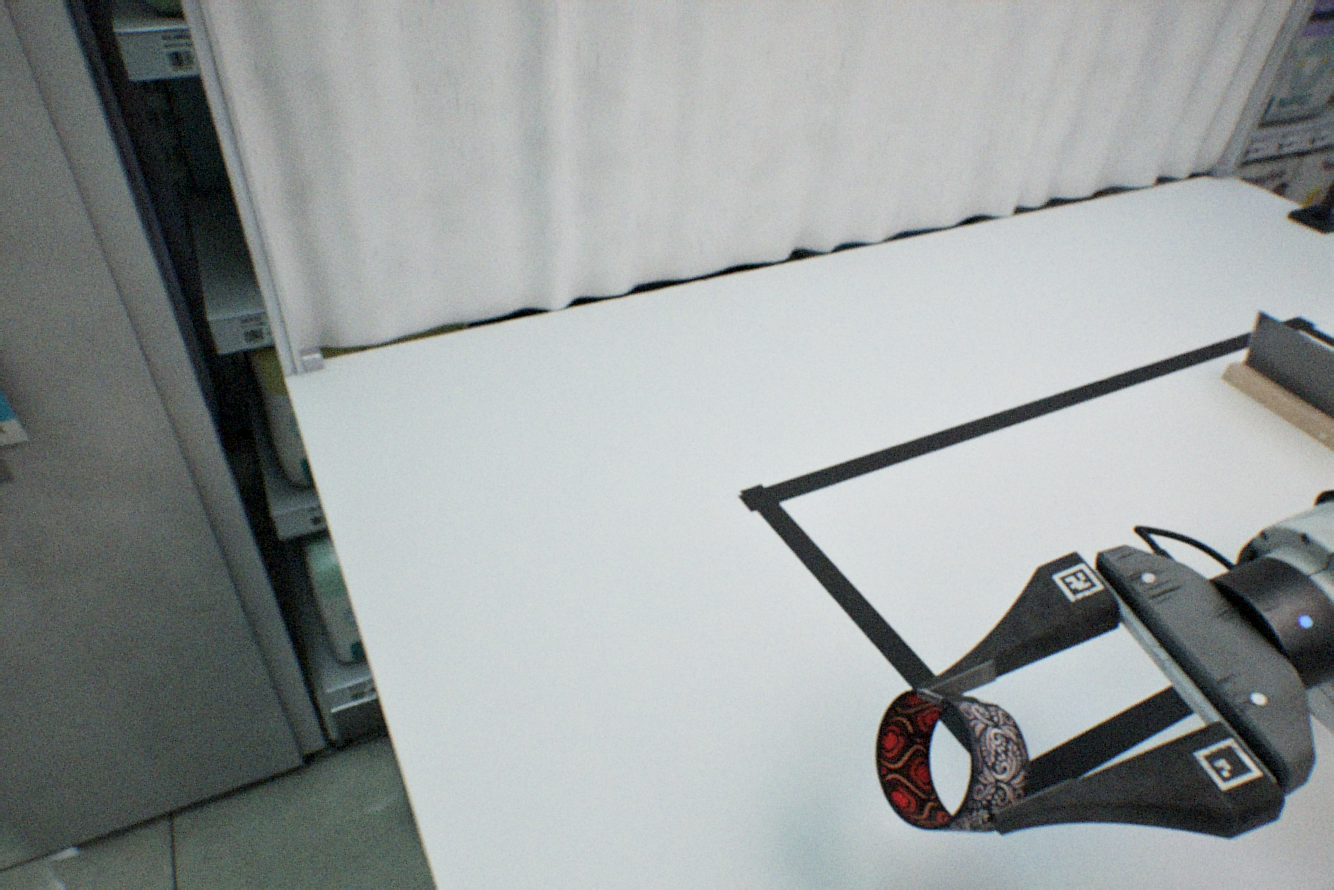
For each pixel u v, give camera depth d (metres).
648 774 0.569
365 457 0.799
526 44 0.833
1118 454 0.850
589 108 0.903
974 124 1.142
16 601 1.051
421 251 0.913
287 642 1.305
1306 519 0.426
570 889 0.511
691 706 0.610
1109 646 0.667
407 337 1.183
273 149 0.798
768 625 0.669
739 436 0.846
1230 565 0.469
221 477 1.091
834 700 0.619
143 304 0.927
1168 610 0.433
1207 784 0.382
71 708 1.182
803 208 1.123
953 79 1.093
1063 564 0.476
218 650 1.233
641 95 0.922
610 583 0.694
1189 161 1.394
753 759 0.581
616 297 1.736
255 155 0.791
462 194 0.894
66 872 1.332
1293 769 0.375
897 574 0.715
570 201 0.955
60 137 0.807
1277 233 1.264
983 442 0.856
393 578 0.689
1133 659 0.659
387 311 0.929
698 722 0.601
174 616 1.165
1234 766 0.383
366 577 0.688
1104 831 0.553
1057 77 1.181
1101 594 0.457
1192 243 1.226
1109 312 1.065
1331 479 0.834
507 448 0.818
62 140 0.809
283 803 1.430
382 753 1.507
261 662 1.282
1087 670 0.649
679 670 0.633
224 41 0.727
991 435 0.865
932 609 0.688
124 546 1.070
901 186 1.154
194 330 1.913
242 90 0.757
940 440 0.855
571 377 0.911
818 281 1.094
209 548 1.125
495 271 0.961
